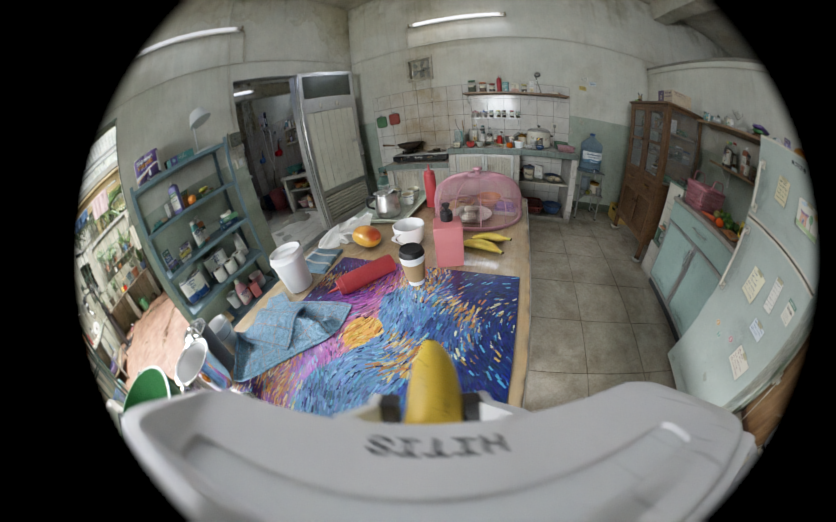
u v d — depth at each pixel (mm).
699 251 809
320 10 1341
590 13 1170
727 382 310
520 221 877
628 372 925
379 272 613
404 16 1773
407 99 2526
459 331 470
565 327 1284
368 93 2568
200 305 951
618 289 1479
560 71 1836
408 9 1695
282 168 3723
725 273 476
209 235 1176
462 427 63
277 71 1348
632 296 1391
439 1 1570
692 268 877
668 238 1177
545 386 990
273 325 452
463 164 2361
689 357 654
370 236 745
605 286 1528
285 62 1379
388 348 443
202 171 1007
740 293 374
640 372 897
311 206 3515
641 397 55
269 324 454
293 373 379
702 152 931
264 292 1551
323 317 514
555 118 2203
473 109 2425
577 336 1212
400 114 2673
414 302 552
